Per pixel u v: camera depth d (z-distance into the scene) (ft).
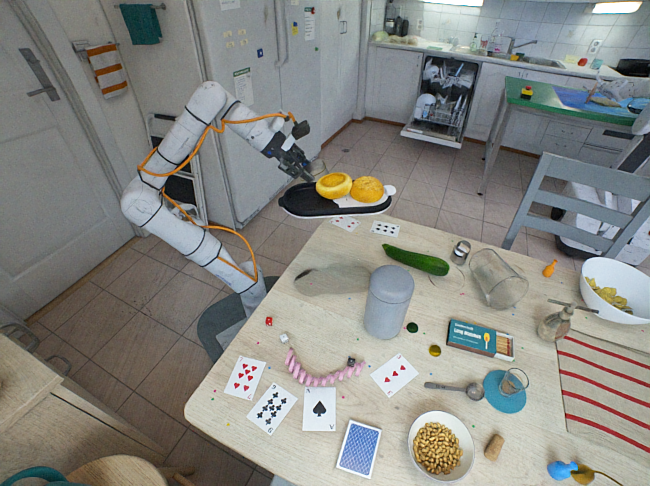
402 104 10.938
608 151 8.912
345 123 11.353
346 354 2.195
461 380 2.036
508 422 1.811
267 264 6.185
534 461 1.641
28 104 4.224
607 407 1.853
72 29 4.258
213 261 2.816
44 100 4.375
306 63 6.953
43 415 1.796
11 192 4.337
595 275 2.595
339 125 10.878
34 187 4.583
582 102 6.507
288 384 2.020
